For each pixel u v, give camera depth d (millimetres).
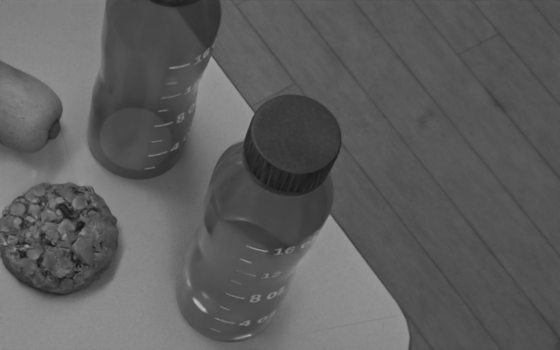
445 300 1748
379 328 906
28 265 881
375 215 1791
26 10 986
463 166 1836
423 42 1917
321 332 900
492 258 1781
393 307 913
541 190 1832
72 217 894
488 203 1815
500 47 1927
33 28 980
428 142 1847
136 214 924
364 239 1774
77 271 887
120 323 889
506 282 1767
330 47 1898
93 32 983
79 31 983
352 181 1809
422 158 1835
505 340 1732
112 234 898
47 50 973
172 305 898
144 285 902
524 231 1803
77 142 943
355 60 1892
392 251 1770
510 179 1835
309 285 914
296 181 709
